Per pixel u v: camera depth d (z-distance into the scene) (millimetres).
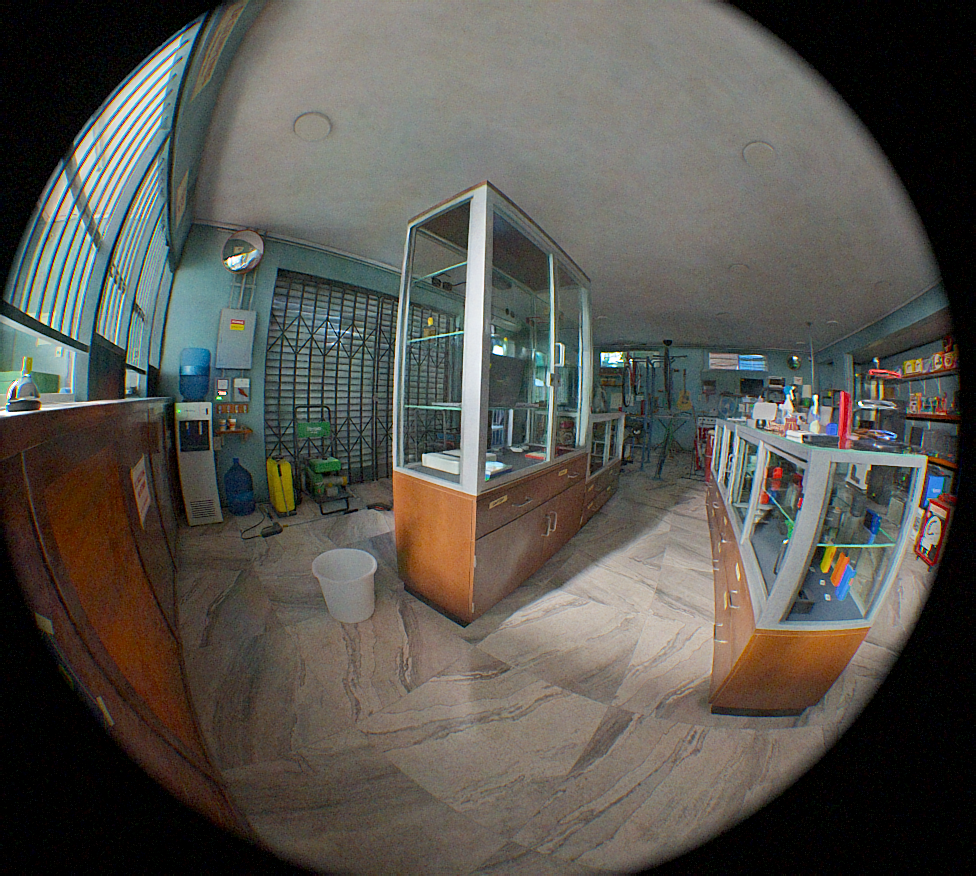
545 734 539
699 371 5776
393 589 1374
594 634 1022
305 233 2204
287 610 1029
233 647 679
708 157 938
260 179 1288
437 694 725
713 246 1902
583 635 1026
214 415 1910
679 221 1727
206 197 1223
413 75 738
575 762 408
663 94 631
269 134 906
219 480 1946
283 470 2057
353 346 3183
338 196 1738
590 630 1053
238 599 980
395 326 3622
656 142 1000
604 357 7461
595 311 4601
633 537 1983
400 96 876
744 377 5030
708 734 336
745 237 1560
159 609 445
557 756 443
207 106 417
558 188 1689
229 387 1965
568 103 889
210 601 878
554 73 698
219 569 1153
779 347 4300
